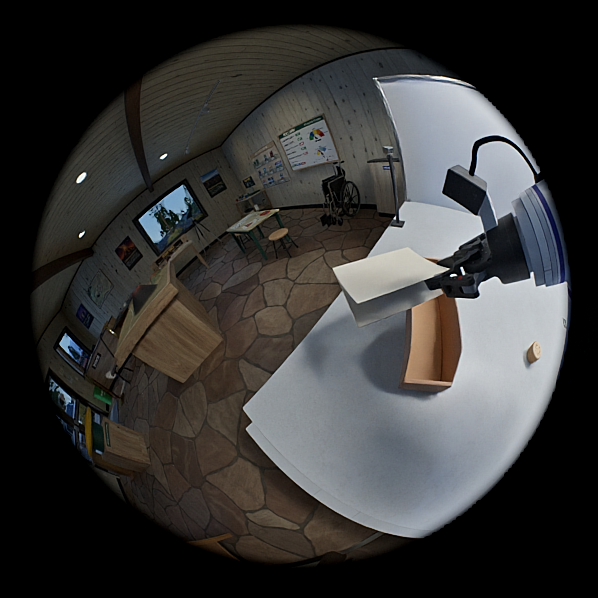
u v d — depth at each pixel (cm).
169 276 112.3
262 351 135.7
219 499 45.6
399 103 31.8
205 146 269.6
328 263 183.8
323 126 167.6
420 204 71.9
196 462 72.3
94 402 100.6
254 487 56.2
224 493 51.1
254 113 193.6
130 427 101.3
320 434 26.3
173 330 120.3
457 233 47.1
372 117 117.1
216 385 125.3
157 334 109.2
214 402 113.7
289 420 30.4
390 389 27.7
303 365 39.1
